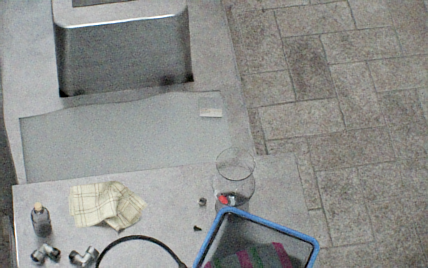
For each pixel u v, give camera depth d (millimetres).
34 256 2198
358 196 3024
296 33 3353
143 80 3145
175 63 3107
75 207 2268
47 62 3221
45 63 3219
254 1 3425
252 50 3312
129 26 2951
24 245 2221
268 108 3190
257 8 3408
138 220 2262
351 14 3402
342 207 3003
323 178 3056
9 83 3175
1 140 2309
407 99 3217
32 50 3246
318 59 3297
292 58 3297
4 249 2912
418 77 3265
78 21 2926
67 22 2924
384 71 3275
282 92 3224
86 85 3122
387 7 3421
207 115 3097
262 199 2298
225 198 2184
